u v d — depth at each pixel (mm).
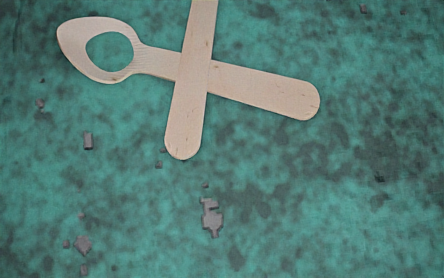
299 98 456
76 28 470
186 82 459
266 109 455
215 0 477
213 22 472
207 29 470
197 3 476
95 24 474
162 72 462
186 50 466
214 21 472
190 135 448
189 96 456
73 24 470
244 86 458
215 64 463
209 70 462
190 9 475
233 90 458
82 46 471
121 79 463
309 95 456
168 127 450
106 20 474
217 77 461
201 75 460
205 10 475
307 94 456
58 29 465
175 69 463
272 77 460
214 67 463
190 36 469
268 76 460
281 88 458
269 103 455
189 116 452
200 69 462
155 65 464
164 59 465
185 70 461
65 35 467
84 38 472
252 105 456
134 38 472
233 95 457
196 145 446
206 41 468
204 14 474
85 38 472
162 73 462
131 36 473
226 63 464
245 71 462
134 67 465
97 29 474
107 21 475
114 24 475
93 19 473
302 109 453
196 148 445
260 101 455
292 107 454
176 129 449
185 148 445
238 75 461
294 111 453
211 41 468
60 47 464
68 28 469
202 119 451
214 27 471
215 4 476
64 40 466
